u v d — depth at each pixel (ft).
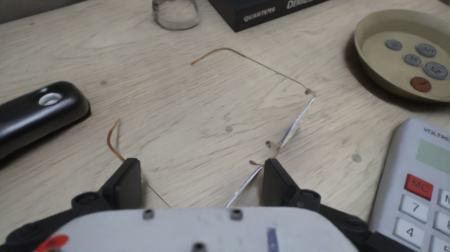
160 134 0.653
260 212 0.285
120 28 0.878
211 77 0.766
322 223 0.271
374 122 0.694
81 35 0.852
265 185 0.508
